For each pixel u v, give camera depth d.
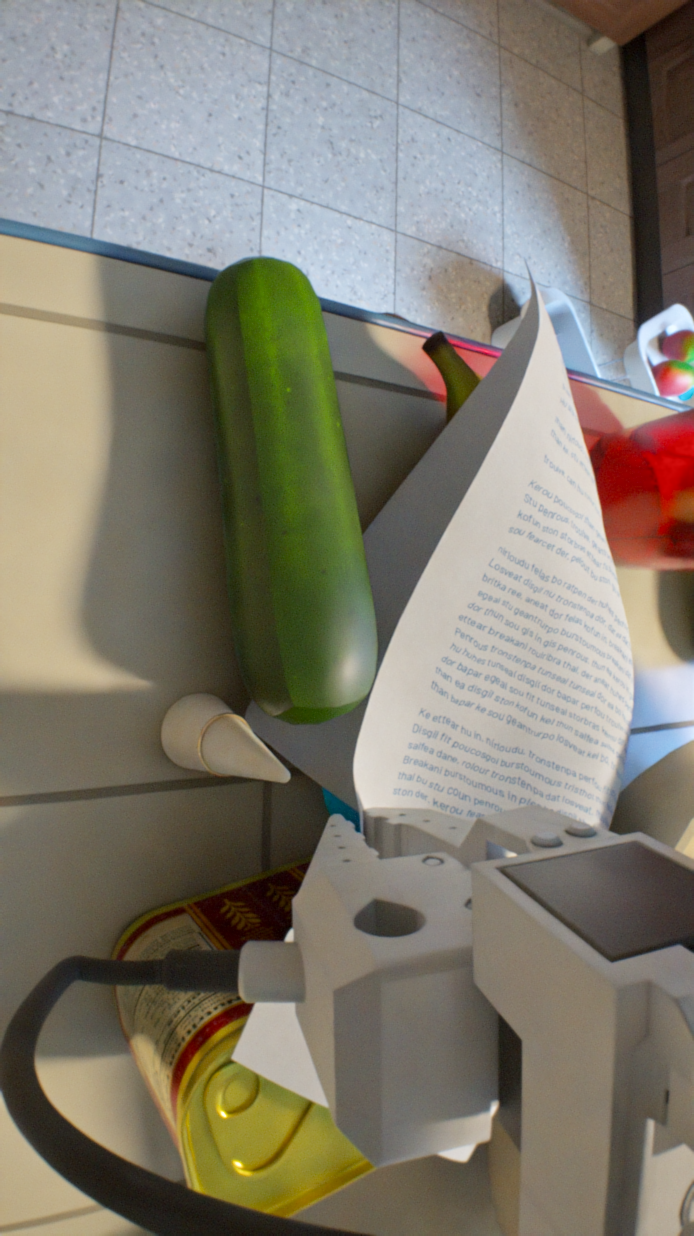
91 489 0.219
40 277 0.211
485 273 1.535
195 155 1.188
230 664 0.243
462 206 1.504
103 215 1.106
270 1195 0.160
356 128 1.363
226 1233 0.051
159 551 0.230
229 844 0.241
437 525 0.267
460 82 1.512
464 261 1.504
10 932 0.204
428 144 1.459
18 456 0.208
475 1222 0.301
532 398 0.215
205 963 0.127
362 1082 0.101
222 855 0.240
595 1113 0.071
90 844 0.217
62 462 0.215
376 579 0.265
